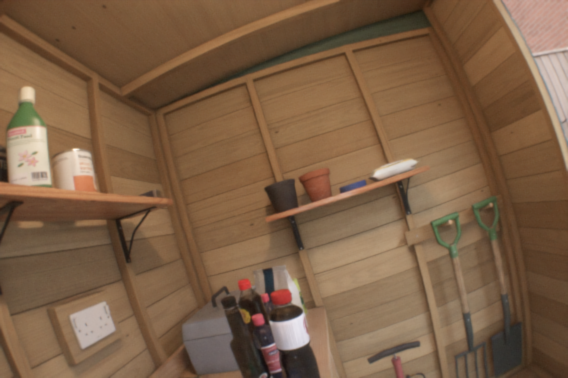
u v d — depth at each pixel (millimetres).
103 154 891
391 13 1350
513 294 1202
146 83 1107
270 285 1069
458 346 1228
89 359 561
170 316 1032
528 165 1013
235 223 1378
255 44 1250
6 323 355
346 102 1379
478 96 1235
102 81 971
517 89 940
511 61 912
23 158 407
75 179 564
